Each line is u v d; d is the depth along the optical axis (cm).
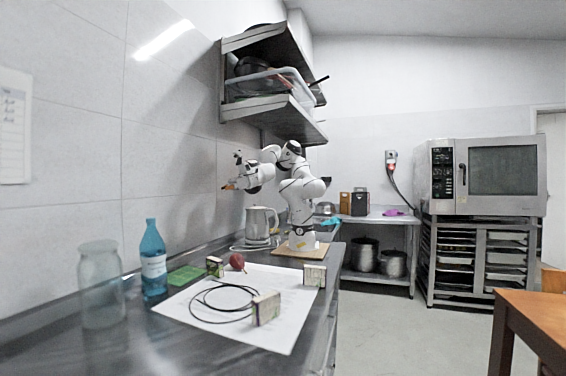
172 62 100.3
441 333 161.9
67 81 61.1
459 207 184.7
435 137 255.9
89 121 67.7
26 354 42.3
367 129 287.6
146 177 88.9
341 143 301.1
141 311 62.3
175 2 100.4
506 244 180.9
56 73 58.3
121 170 78.6
